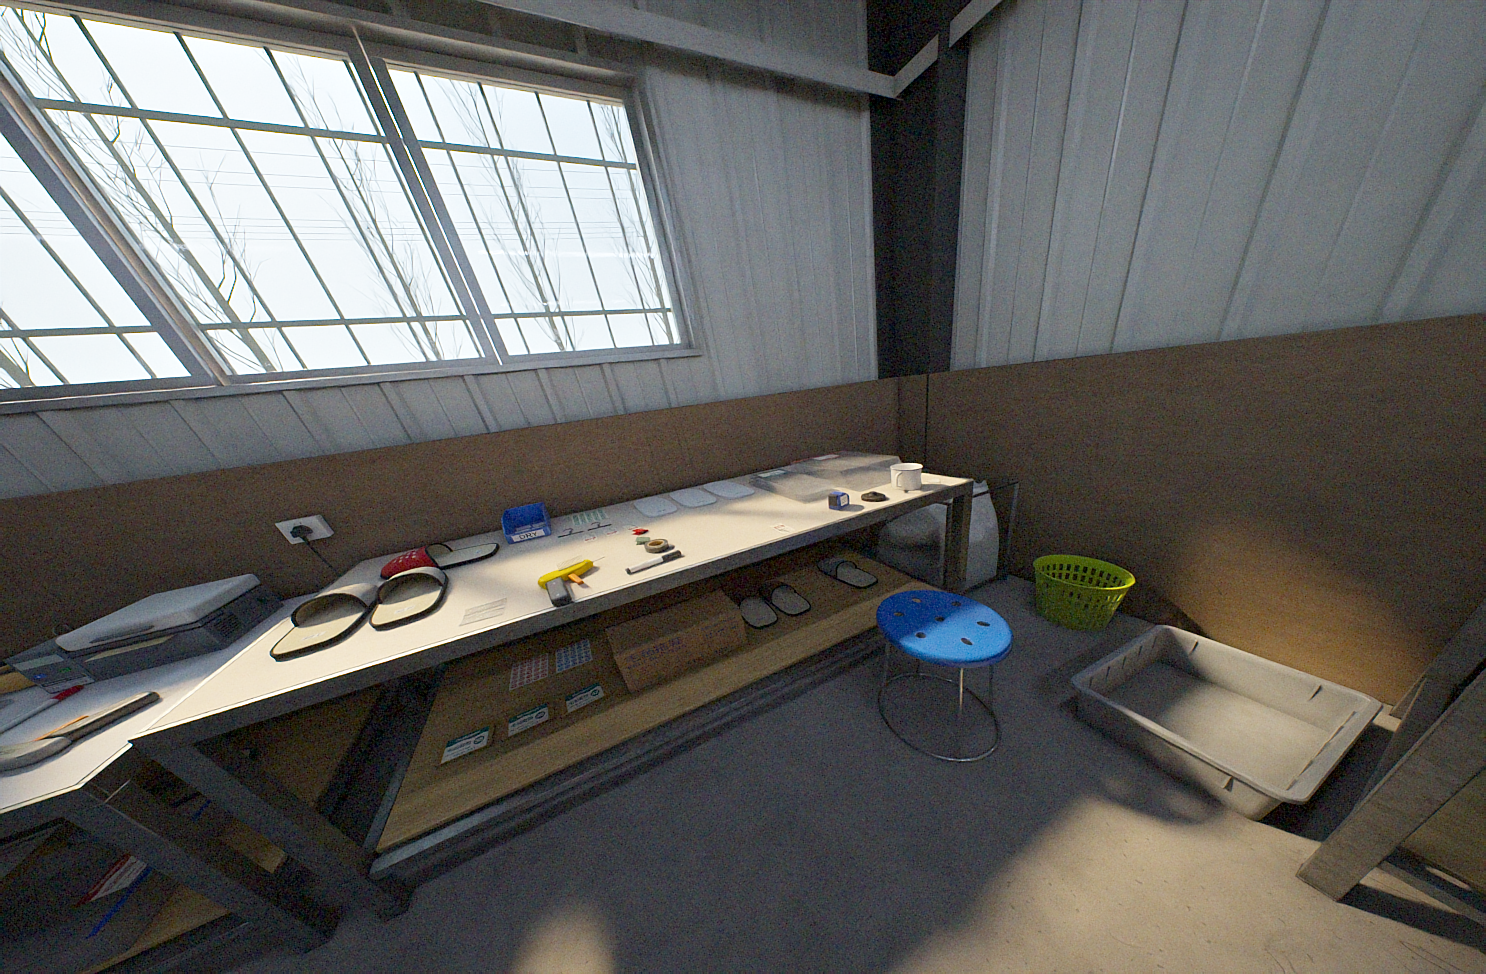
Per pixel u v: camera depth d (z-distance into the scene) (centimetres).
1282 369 89.5
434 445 114.0
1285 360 88.7
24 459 91.5
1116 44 101.5
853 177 157.8
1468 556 78.2
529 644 137.5
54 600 91.5
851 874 74.6
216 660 80.1
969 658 79.0
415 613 73.7
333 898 81.6
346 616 76.2
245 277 103.9
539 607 72.4
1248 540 103.9
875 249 170.1
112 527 91.8
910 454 194.4
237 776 58.3
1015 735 97.8
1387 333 77.2
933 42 128.1
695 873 77.9
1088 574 138.6
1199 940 61.1
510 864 83.6
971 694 111.5
